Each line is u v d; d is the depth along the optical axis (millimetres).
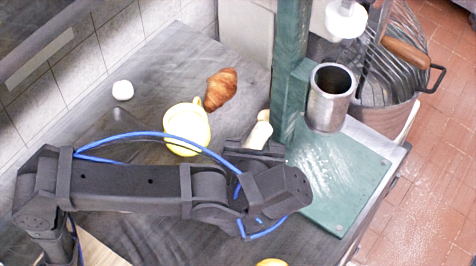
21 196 644
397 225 2020
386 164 1136
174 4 1416
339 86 958
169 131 1112
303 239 1053
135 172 657
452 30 2709
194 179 673
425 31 2697
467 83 2470
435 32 2695
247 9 1430
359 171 1129
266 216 712
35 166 662
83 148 674
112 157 1179
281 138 1104
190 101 1273
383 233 2003
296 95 960
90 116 1252
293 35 845
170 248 1047
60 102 1229
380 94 1742
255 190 683
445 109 2370
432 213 2046
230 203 713
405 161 2202
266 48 1502
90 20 1163
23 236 1059
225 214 672
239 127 1224
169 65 1345
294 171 695
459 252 1927
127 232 1069
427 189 2114
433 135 2281
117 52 1320
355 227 1065
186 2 1460
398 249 1957
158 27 1414
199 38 1403
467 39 2668
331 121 940
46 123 1222
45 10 721
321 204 1084
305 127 1203
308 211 1075
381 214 2054
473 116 2343
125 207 645
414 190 2114
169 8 1407
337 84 957
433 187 2118
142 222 1083
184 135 1202
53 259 789
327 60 1635
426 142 2259
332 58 1666
